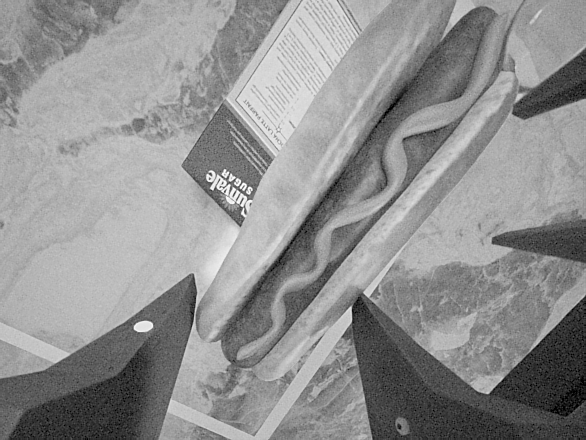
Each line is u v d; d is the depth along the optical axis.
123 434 0.064
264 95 0.191
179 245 0.261
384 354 0.090
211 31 0.205
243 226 0.095
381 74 0.069
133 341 0.065
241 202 0.219
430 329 0.324
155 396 0.079
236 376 0.322
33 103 0.211
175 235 0.257
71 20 0.196
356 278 0.093
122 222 0.248
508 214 0.280
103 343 0.063
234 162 0.207
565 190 0.277
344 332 0.314
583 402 1.354
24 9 0.191
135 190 0.240
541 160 0.264
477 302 0.316
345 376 0.337
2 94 0.207
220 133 0.199
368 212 0.081
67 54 0.202
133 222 0.249
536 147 0.259
